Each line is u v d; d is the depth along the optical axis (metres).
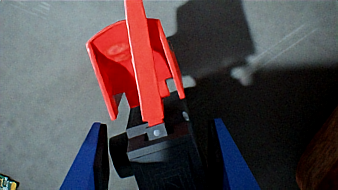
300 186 0.223
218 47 0.240
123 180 0.247
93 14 0.240
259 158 0.244
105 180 0.206
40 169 0.248
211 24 0.239
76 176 0.180
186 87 0.242
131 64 0.202
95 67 0.191
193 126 0.225
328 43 0.238
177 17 0.239
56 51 0.242
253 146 0.244
